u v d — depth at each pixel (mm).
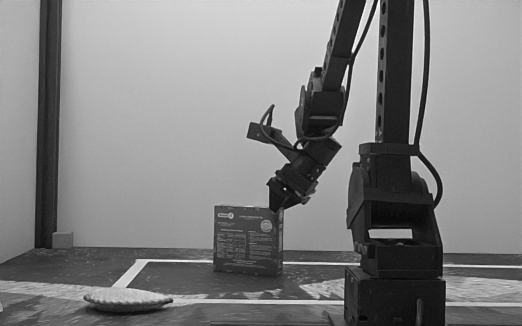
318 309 915
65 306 900
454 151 1508
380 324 673
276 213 1154
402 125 732
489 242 1508
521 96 1513
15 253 1315
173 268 1221
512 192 1511
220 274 1169
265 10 1497
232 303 940
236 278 1134
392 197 712
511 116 1512
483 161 1509
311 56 1500
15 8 1284
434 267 686
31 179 1408
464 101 1509
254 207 1169
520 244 1510
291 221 1495
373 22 1505
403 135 733
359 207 722
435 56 1508
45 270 1172
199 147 1490
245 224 1175
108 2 1487
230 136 1493
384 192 713
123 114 1486
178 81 1490
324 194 1498
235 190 1492
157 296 887
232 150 1493
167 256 1364
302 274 1187
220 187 1491
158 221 1486
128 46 1488
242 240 1176
